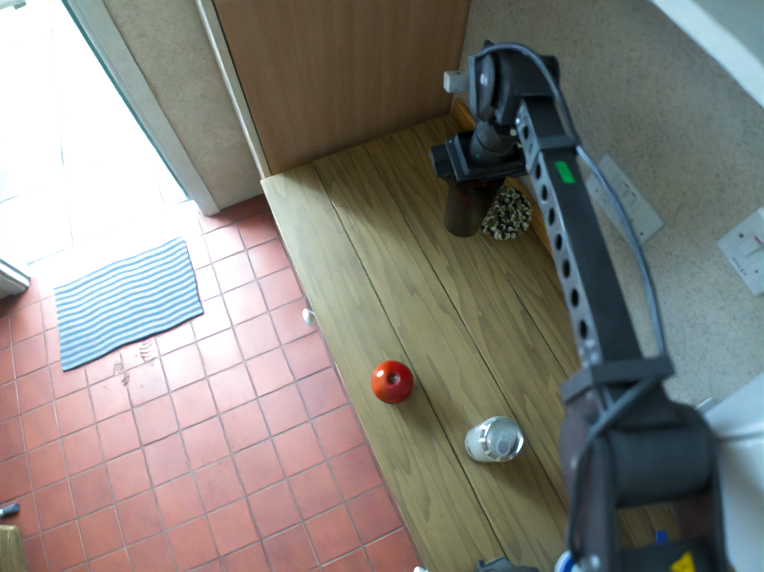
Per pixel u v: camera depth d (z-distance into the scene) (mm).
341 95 911
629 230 329
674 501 259
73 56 2423
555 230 373
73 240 1898
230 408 1604
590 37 605
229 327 1735
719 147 488
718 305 575
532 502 714
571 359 817
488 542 689
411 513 708
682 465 245
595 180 709
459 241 921
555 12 647
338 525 1444
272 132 916
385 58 874
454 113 1056
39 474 1483
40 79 2347
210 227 1924
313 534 1431
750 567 279
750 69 255
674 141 546
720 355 601
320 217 943
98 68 2370
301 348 1702
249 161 1788
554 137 402
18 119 2217
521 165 640
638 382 277
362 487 1496
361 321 847
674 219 596
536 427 766
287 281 1819
